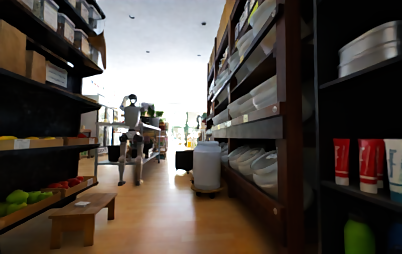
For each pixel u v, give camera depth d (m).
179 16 3.357
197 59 5.216
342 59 0.559
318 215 0.601
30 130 1.118
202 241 1.064
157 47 4.537
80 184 1.309
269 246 1.023
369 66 0.449
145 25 3.643
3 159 0.959
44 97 1.222
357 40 0.503
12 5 0.802
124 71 6.250
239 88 1.716
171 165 3.918
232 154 1.818
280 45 0.883
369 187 0.468
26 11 0.855
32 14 0.889
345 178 0.540
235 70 1.601
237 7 1.757
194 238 1.095
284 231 0.789
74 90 1.539
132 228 1.204
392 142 0.424
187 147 10.812
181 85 7.886
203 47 4.509
